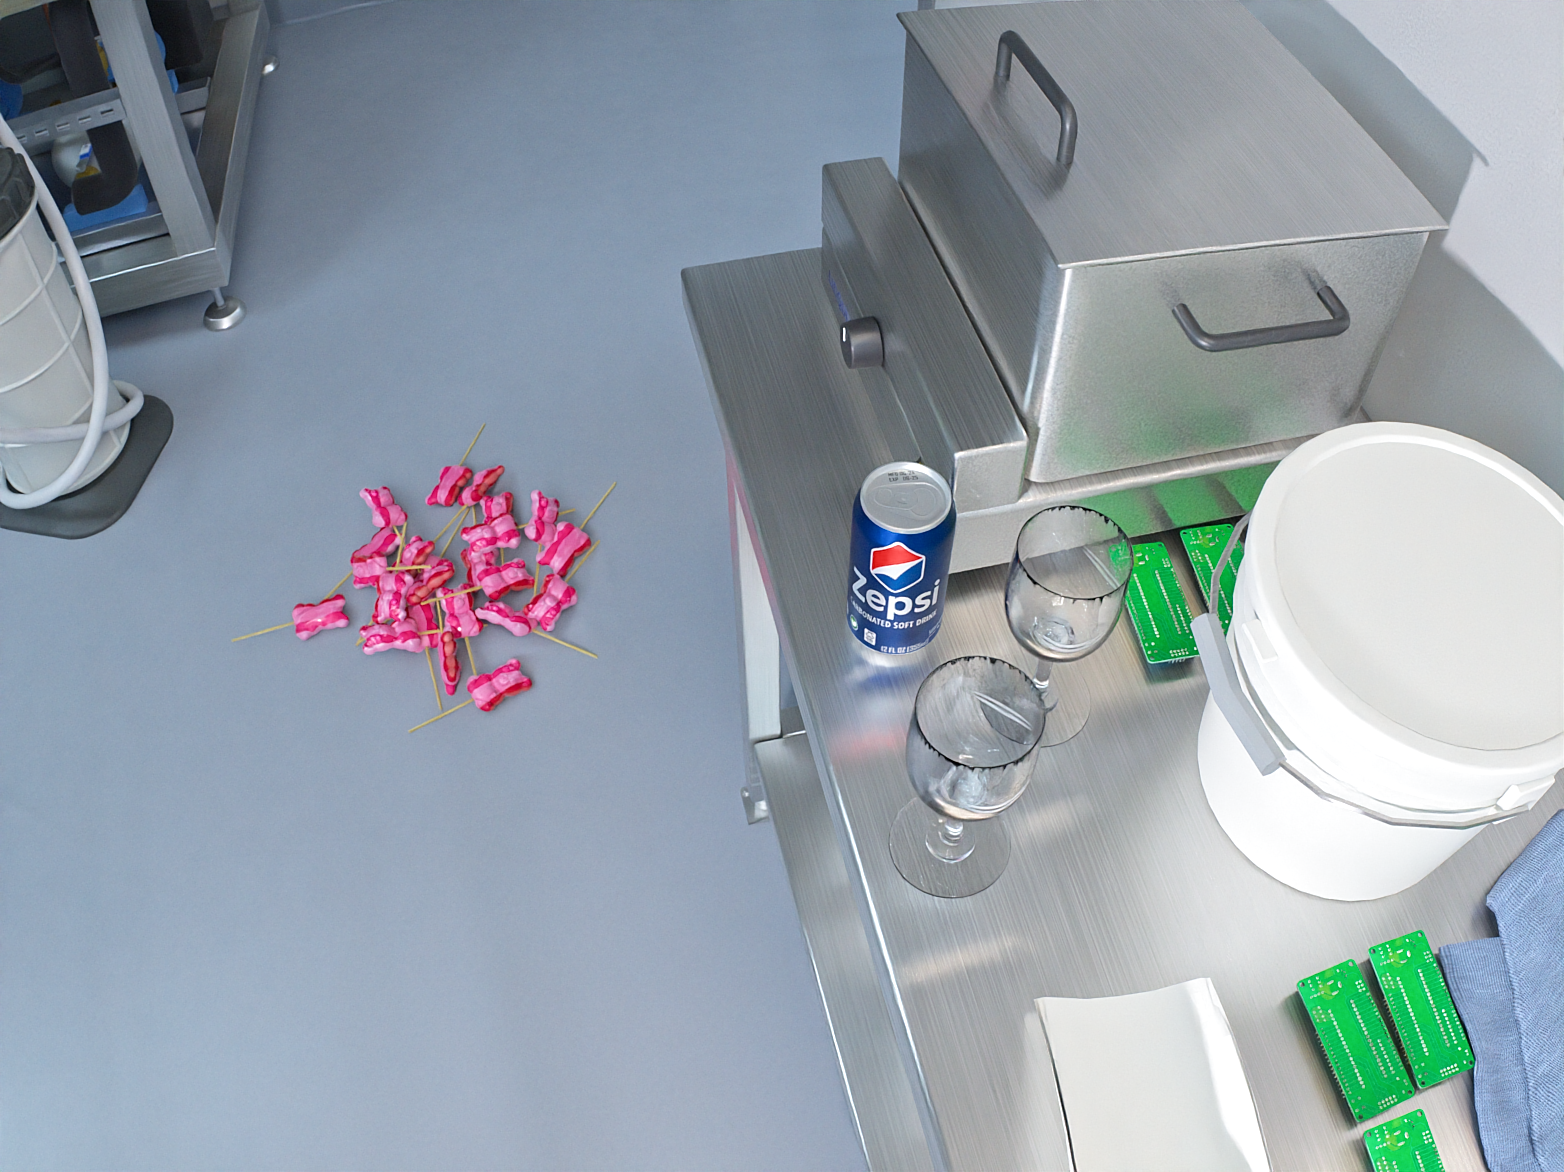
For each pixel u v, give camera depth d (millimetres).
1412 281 864
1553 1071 607
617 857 1657
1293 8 917
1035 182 694
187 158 2024
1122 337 705
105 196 2070
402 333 2272
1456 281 812
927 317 809
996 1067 651
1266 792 662
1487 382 802
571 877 1639
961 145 759
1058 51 787
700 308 1010
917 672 804
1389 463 654
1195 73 777
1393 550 618
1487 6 695
